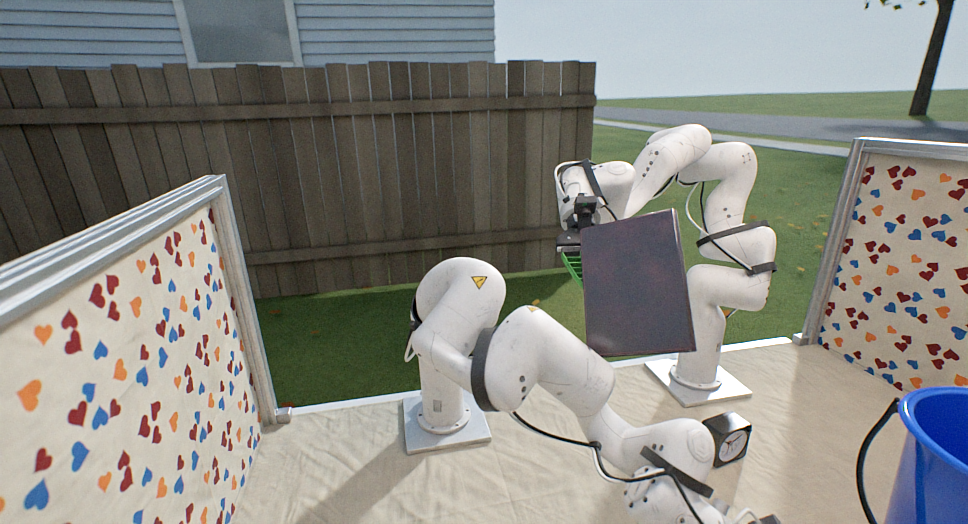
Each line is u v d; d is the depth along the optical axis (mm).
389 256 3811
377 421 1084
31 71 2933
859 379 1188
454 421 1035
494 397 573
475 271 680
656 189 981
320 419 1096
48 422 448
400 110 3397
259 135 3304
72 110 3004
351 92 3325
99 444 514
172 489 654
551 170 3837
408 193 3663
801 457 946
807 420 1049
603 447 670
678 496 565
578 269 787
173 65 3056
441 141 3569
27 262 428
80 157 3138
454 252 3908
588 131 3783
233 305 956
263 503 874
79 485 480
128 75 3027
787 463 932
